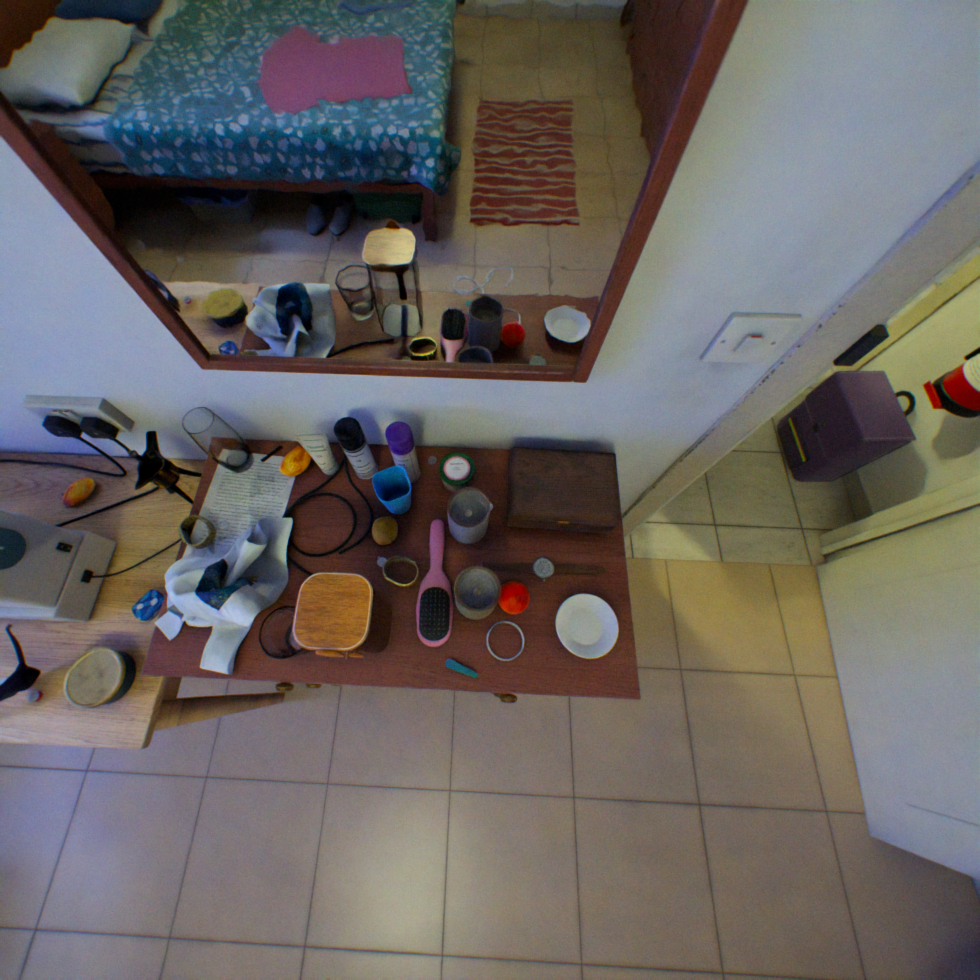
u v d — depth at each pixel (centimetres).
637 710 149.1
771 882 130.9
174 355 68.9
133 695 83.5
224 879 131.8
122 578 92.2
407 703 150.2
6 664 85.7
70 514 97.9
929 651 122.7
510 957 124.6
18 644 83.5
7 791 140.8
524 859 133.3
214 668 72.8
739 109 36.2
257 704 130.9
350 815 137.9
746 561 169.0
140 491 100.0
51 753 144.8
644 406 75.9
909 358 157.0
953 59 32.7
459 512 78.7
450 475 83.5
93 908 129.3
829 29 31.5
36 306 60.4
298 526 85.0
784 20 31.2
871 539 149.6
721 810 137.9
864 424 150.5
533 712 149.0
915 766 123.2
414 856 133.7
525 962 124.2
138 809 138.7
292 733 146.8
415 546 83.4
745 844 134.5
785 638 157.9
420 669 74.9
